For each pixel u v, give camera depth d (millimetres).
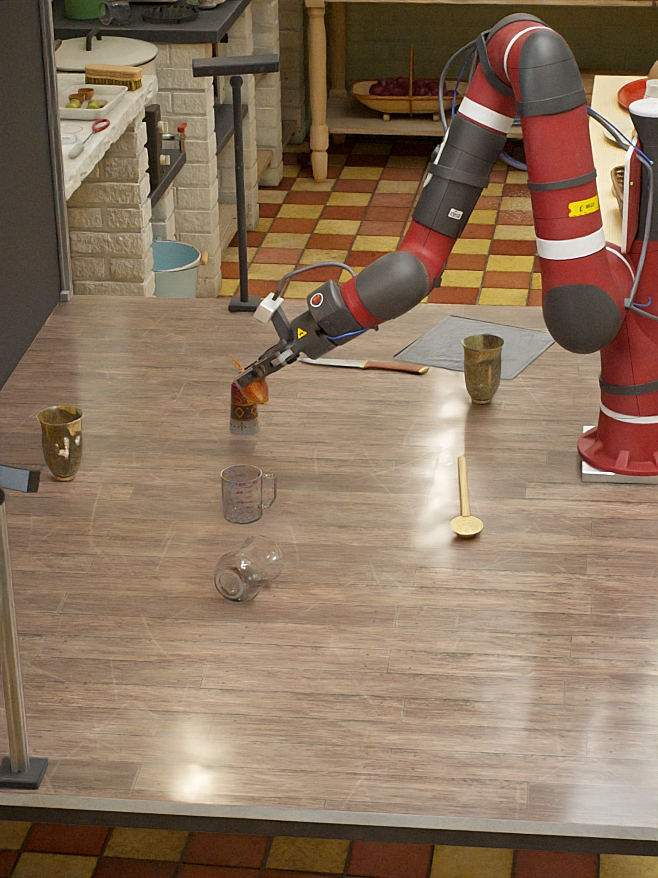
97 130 5043
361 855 3877
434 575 3219
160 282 6070
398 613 3113
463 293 6547
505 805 2657
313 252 6919
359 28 7932
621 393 3471
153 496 3489
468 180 3307
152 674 2966
